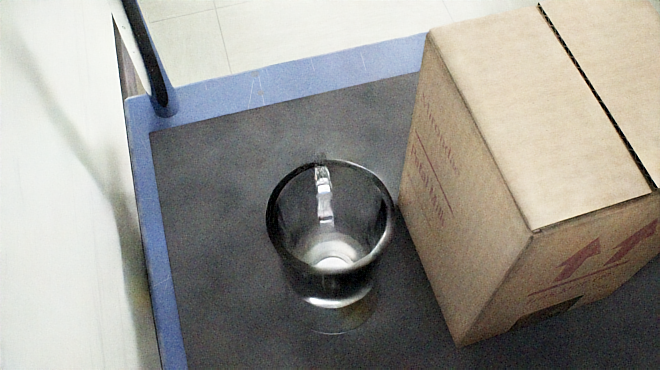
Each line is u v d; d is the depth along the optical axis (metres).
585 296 0.451
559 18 0.343
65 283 0.371
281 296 0.492
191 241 0.515
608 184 0.293
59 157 0.422
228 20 0.856
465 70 0.326
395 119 0.572
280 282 0.498
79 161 0.471
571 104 0.315
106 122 0.602
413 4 0.868
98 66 0.626
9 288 0.289
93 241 0.455
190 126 0.570
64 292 0.365
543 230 0.287
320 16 0.858
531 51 0.333
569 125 0.309
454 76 0.325
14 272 0.300
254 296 0.492
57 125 0.435
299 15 0.859
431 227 0.444
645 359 0.464
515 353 0.468
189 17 0.860
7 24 0.376
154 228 0.524
